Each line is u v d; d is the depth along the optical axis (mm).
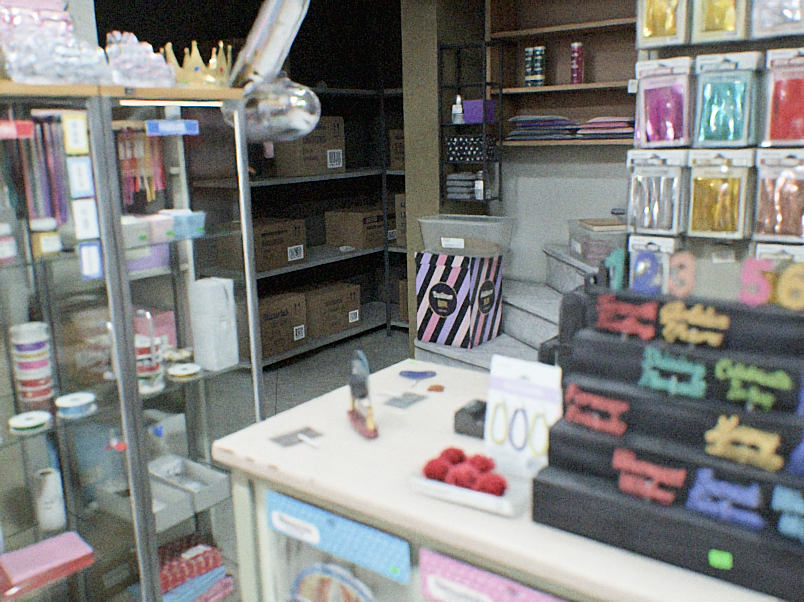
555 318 3158
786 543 962
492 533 1155
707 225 2087
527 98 3687
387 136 5926
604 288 1281
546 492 1154
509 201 3861
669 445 1108
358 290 5466
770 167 1970
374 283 6266
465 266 3321
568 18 3488
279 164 4960
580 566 1063
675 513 1044
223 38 4785
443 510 1229
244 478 1511
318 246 5631
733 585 1004
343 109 5769
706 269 2231
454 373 1918
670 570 1047
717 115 2014
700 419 1091
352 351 5285
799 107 1895
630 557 1081
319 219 5688
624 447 1117
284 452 1470
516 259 3900
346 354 5217
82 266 1685
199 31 4633
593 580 1043
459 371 1933
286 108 1953
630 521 1077
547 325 3265
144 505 1888
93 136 1672
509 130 3707
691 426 1101
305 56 5383
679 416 1109
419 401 1727
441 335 3477
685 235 2249
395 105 5824
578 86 3262
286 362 5073
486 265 3428
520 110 3721
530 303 3399
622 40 3359
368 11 5809
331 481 1343
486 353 3326
